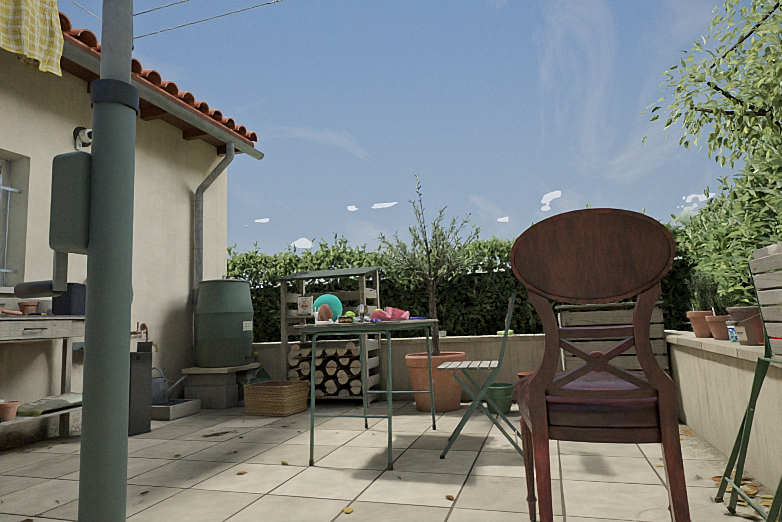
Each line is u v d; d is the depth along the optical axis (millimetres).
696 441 2680
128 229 745
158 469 2577
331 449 2835
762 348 1966
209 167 5412
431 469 2380
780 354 1701
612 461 2386
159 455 2868
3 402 2899
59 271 768
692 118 4456
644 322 1234
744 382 2083
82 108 3937
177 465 2637
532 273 1315
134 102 772
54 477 2516
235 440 3168
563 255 1272
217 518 1881
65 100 3798
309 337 5453
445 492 2060
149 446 3101
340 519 1823
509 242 4950
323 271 4750
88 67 3496
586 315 3464
